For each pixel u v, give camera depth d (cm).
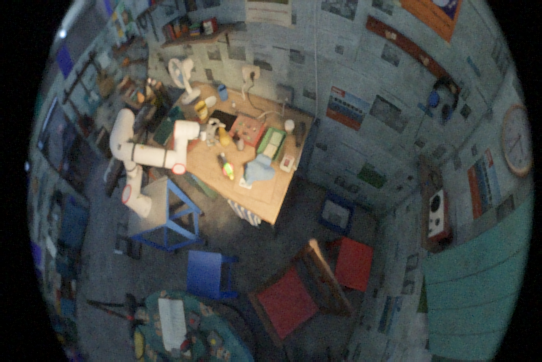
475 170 37.3
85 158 220.2
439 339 28.4
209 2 66.3
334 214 163.9
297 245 155.7
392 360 54.9
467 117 39.1
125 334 98.1
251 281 143.0
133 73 166.1
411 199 106.5
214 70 114.7
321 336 121.8
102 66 120.4
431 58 38.6
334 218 162.3
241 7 66.4
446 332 25.7
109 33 90.2
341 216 162.9
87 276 111.1
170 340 59.5
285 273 104.5
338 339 119.3
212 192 164.0
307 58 79.3
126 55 131.2
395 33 43.4
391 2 34.9
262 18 69.1
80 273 106.4
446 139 58.7
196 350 60.1
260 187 89.9
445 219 47.6
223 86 113.9
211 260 107.8
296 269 105.5
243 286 141.0
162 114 193.4
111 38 100.4
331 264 147.9
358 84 75.6
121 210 165.6
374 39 52.8
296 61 83.8
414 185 100.5
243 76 101.0
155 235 155.8
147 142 137.7
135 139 111.3
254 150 99.5
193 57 109.7
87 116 119.9
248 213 95.0
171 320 64.6
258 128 99.8
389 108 74.3
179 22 68.7
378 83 68.3
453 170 58.4
